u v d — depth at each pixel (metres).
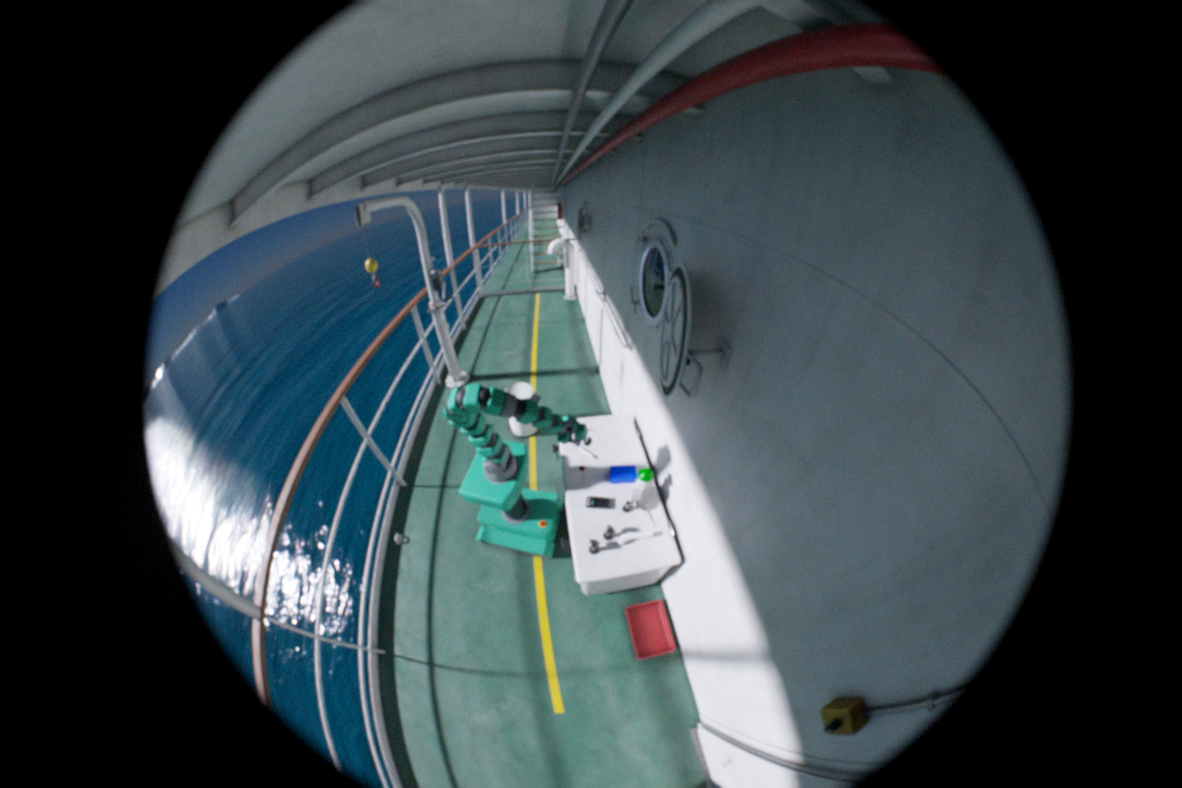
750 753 0.288
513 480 1.268
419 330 2.448
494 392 0.922
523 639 1.173
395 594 1.194
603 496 1.382
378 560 1.292
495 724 0.680
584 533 1.217
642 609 1.376
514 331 3.926
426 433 2.345
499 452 1.194
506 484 1.247
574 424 1.096
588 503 1.327
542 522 1.580
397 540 1.504
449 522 1.716
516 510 1.499
